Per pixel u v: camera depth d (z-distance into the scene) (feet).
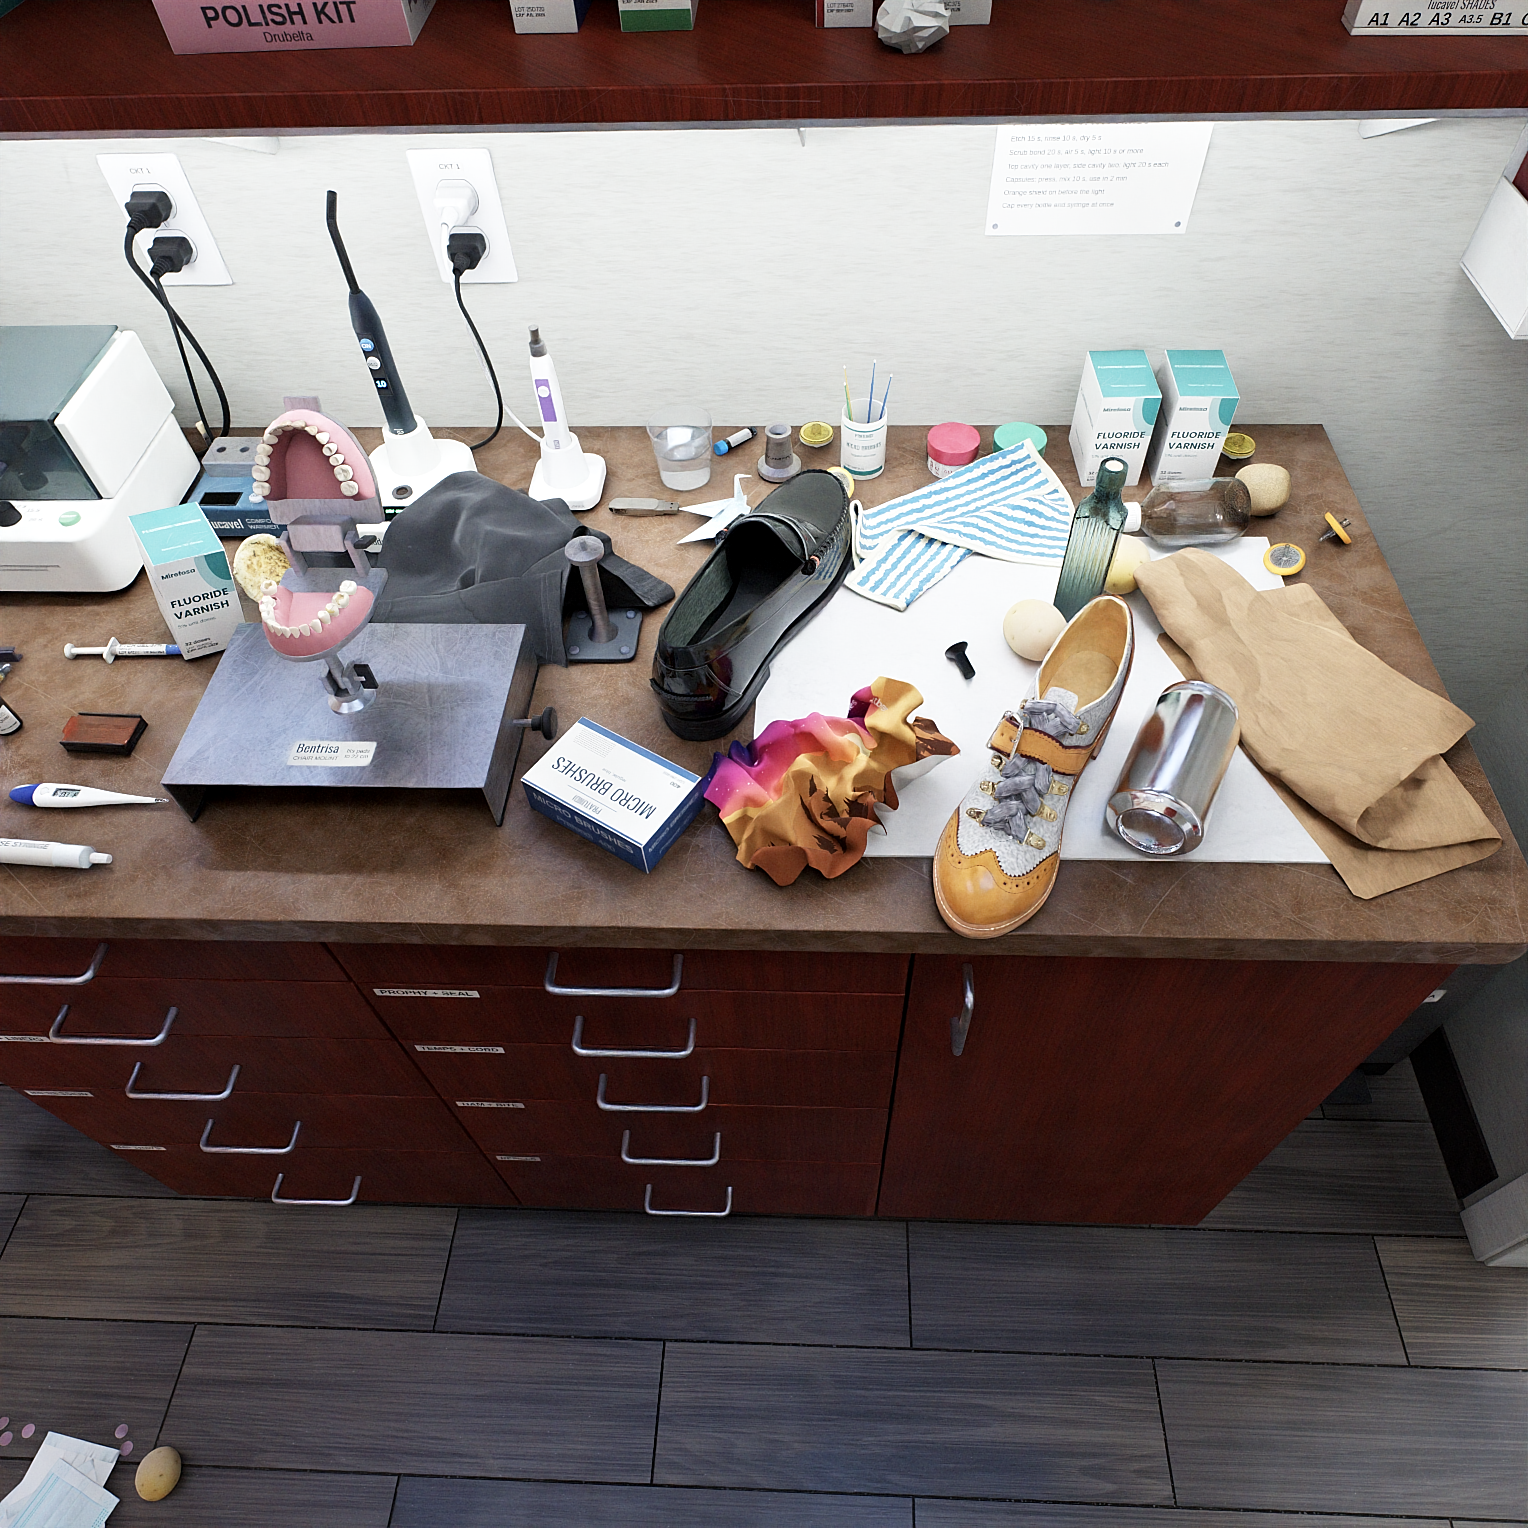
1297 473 3.313
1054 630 2.741
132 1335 4.524
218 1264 4.689
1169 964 2.612
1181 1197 4.069
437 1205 4.819
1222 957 2.405
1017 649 2.789
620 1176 4.119
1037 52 2.067
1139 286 3.135
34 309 3.321
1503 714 4.456
